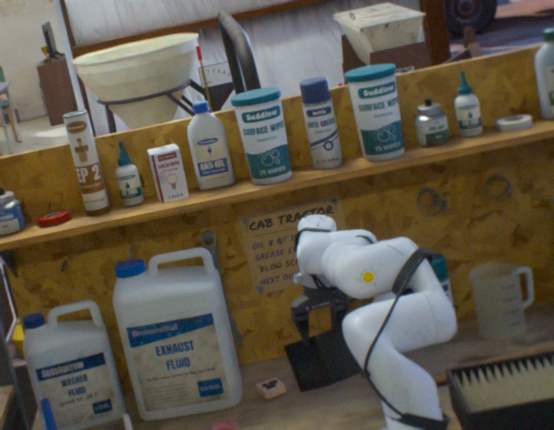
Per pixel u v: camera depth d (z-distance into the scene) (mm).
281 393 2240
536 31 12365
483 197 2367
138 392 2236
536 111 2325
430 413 1516
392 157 2222
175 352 2201
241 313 2419
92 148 2258
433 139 2247
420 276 1611
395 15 6711
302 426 2089
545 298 2424
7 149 11998
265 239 2378
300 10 9220
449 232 2384
